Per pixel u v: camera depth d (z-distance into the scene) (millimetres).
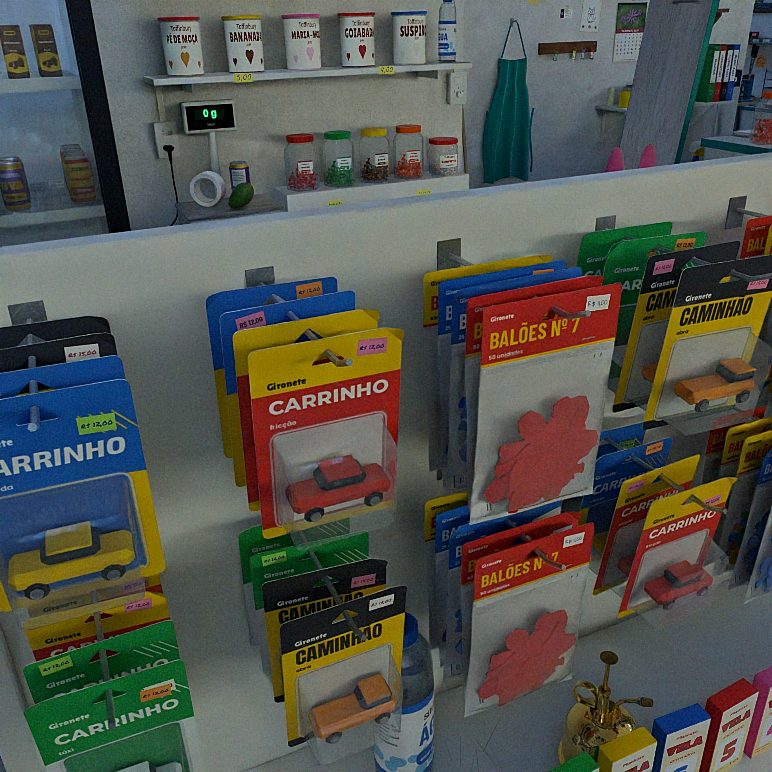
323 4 2605
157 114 2522
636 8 4813
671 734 733
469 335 556
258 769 830
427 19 2776
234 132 2647
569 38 4708
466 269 614
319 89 2712
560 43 4679
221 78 2366
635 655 964
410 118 2898
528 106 4734
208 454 660
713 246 651
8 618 642
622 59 4916
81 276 558
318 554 717
